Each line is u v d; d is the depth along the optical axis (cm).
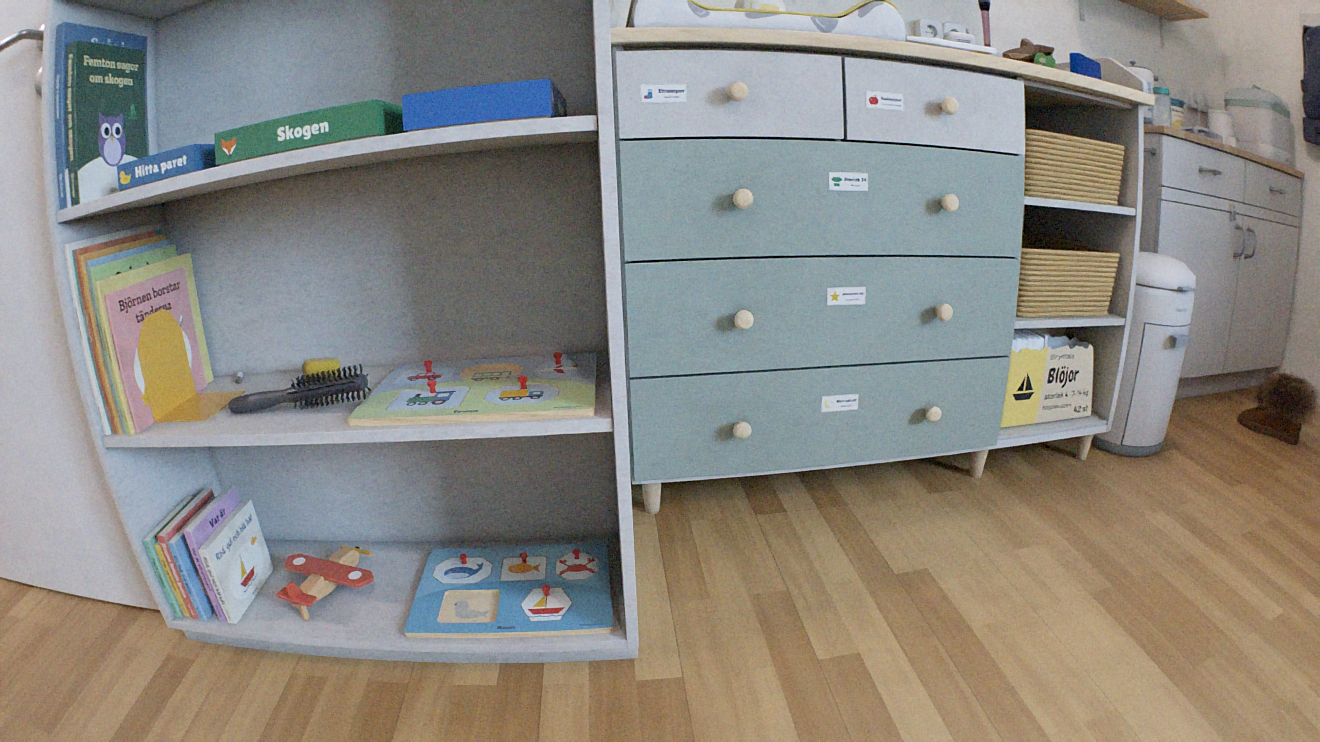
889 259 105.4
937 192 101.9
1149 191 134.0
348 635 79.7
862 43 91.8
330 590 86.9
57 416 74.0
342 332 91.9
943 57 92.7
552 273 91.3
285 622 81.0
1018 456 135.2
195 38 74.3
